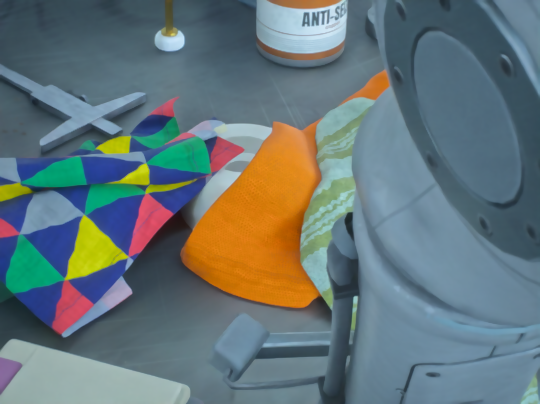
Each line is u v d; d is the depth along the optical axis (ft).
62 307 2.251
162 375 2.172
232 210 2.410
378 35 0.733
